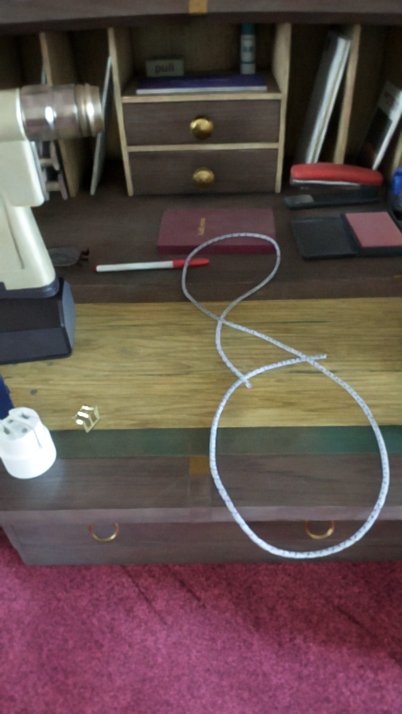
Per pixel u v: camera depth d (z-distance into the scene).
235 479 0.402
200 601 1.063
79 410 0.452
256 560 1.117
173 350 0.522
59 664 0.973
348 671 0.953
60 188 0.433
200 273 0.637
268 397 0.468
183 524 1.009
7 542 1.172
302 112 0.884
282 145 0.763
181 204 0.790
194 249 0.667
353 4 0.581
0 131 0.380
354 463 0.412
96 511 0.386
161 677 0.954
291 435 0.434
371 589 1.073
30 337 0.490
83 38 0.800
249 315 0.565
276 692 0.930
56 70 0.715
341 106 0.750
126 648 0.996
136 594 1.077
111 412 0.458
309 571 1.107
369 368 0.495
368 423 0.442
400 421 0.443
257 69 0.835
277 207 0.774
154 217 0.758
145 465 0.414
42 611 1.052
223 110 0.729
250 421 0.446
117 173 0.890
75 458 0.422
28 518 0.393
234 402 0.464
